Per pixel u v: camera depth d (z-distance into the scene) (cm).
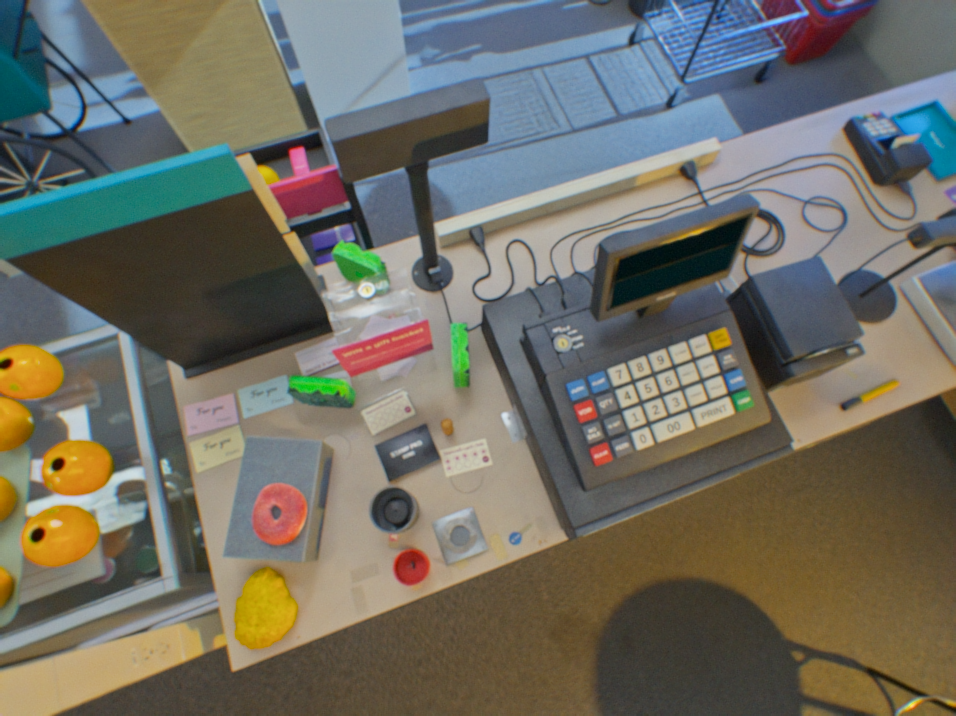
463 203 215.9
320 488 84.9
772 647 167.8
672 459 81.3
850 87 238.0
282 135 214.0
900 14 224.9
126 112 226.9
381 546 87.0
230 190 59.9
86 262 62.4
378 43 191.7
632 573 173.8
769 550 176.8
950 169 111.3
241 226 66.0
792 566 175.3
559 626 168.6
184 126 195.0
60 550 74.8
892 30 230.0
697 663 166.1
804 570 175.0
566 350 78.3
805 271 87.3
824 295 86.0
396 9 182.5
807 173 111.1
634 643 167.5
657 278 70.5
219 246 68.0
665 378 78.5
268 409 93.4
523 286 101.9
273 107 200.9
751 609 171.1
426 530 87.9
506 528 88.2
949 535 179.3
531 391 84.2
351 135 62.3
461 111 64.6
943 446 188.6
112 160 219.3
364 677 163.3
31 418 85.1
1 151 179.6
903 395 96.5
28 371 82.3
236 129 203.9
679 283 73.2
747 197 66.6
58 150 180.5
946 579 174.9
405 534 87.7
